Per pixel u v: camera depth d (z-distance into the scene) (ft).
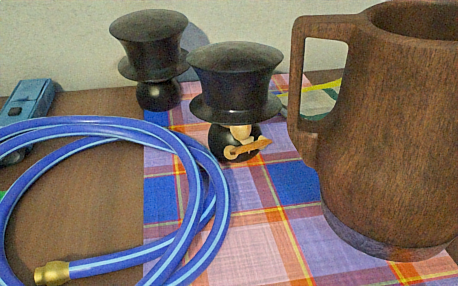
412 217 0.843
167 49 1.454
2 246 1.017
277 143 1.429
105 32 1.717
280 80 1.868
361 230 0.950
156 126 1.377
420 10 0.934
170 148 1.356
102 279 0.964
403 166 0.805
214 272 0.968
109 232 1.091
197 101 1.284
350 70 0.856
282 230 1.079
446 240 0.920
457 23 0.916
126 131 1.404
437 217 0.834
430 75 0.706
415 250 0.930
